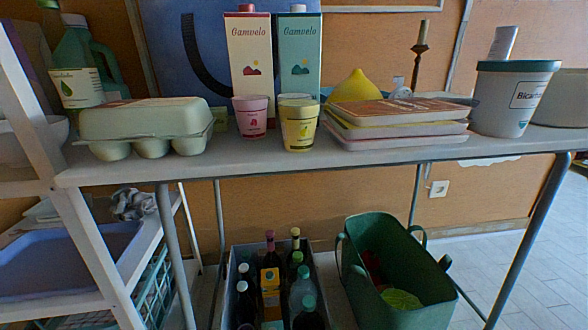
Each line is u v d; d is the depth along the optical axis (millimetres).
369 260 949
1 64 295
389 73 835
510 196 1165
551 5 811
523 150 352
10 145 365
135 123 291
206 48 470
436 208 1134
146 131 295
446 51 829
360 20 753
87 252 425
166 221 387
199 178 334
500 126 363
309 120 309
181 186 870
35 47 575
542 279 981
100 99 524
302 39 385
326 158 315
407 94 486
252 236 1059
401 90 477
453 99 453
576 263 1051
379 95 471
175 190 916
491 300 902
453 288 638
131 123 291
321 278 1009
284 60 396
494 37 831
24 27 551
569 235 1212
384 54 806
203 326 838
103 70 640
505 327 813
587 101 373
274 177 949
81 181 284
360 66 812
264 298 779
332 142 369
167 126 297
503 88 343
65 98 491
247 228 1037
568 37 866
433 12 771
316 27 379
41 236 645
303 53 393
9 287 510
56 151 363
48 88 601
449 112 333
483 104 370
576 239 1185
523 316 845
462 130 335
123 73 729
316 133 414
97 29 675
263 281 772
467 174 1072
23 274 540
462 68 862
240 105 354
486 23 807
